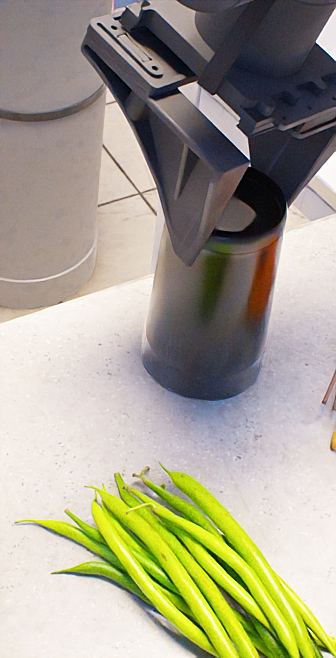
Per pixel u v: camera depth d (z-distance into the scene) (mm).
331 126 693
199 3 569
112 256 1987
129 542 708
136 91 658
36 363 790
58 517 722
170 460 753
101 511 703
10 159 1712
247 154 1112
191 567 688
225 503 737
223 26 647
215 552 686
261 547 721
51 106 1658
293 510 738
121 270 1970
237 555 682
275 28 637
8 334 802
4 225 1795
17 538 711
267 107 646
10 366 786
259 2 625
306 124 671
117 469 746
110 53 660
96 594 693
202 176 674
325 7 635
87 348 801
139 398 780
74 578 698
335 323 832
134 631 681
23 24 1563
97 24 667
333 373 806
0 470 738
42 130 1681
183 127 650
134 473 736
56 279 1880
